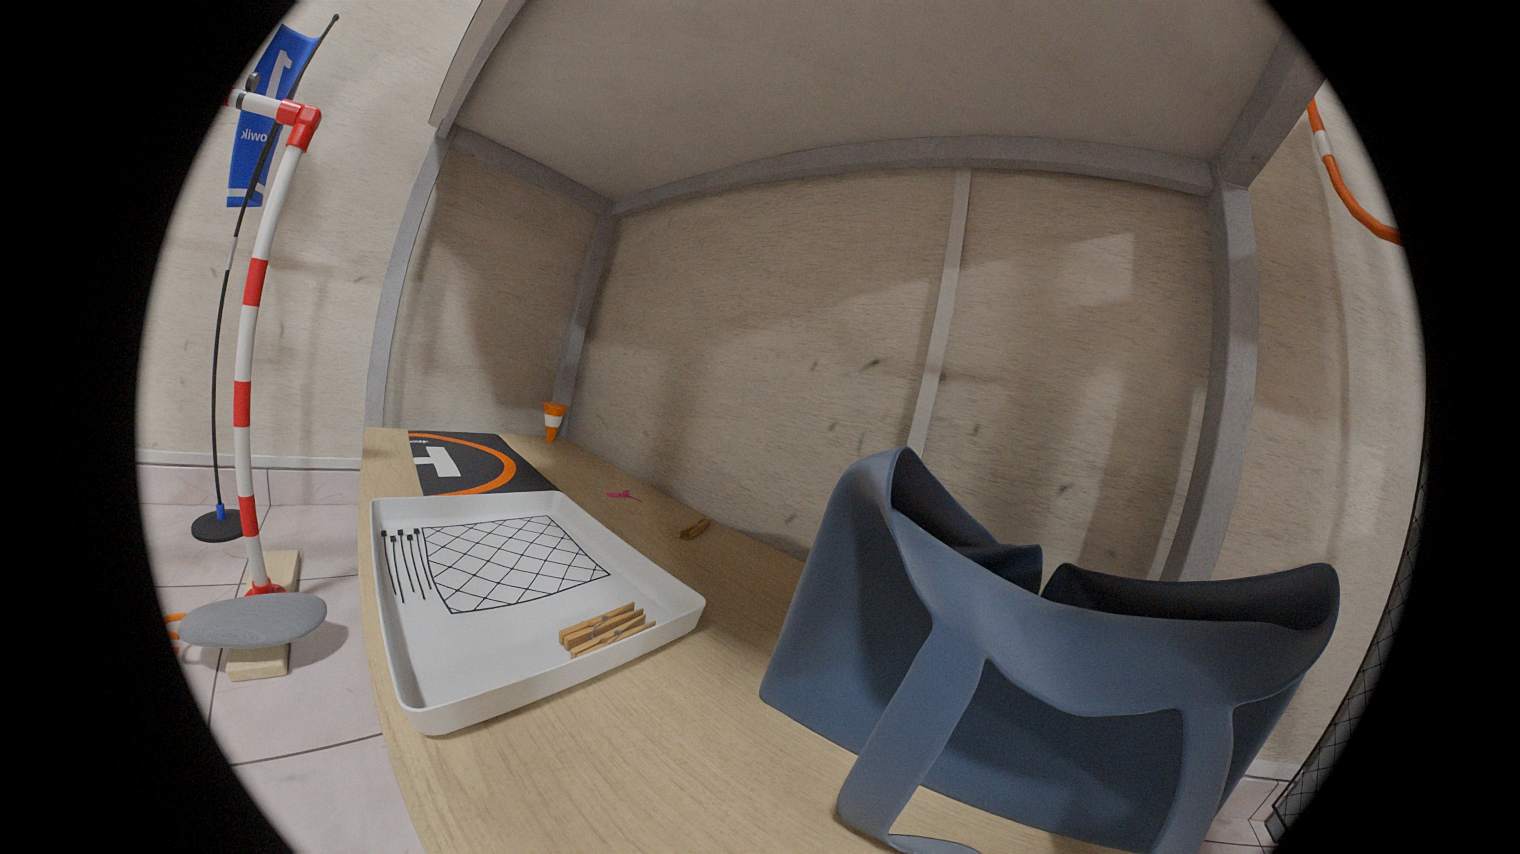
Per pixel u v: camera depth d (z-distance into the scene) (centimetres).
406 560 21.2
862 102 35.2
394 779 13.7
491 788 9.6
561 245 74.6
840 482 18.4
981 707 16.5
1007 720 15.5
